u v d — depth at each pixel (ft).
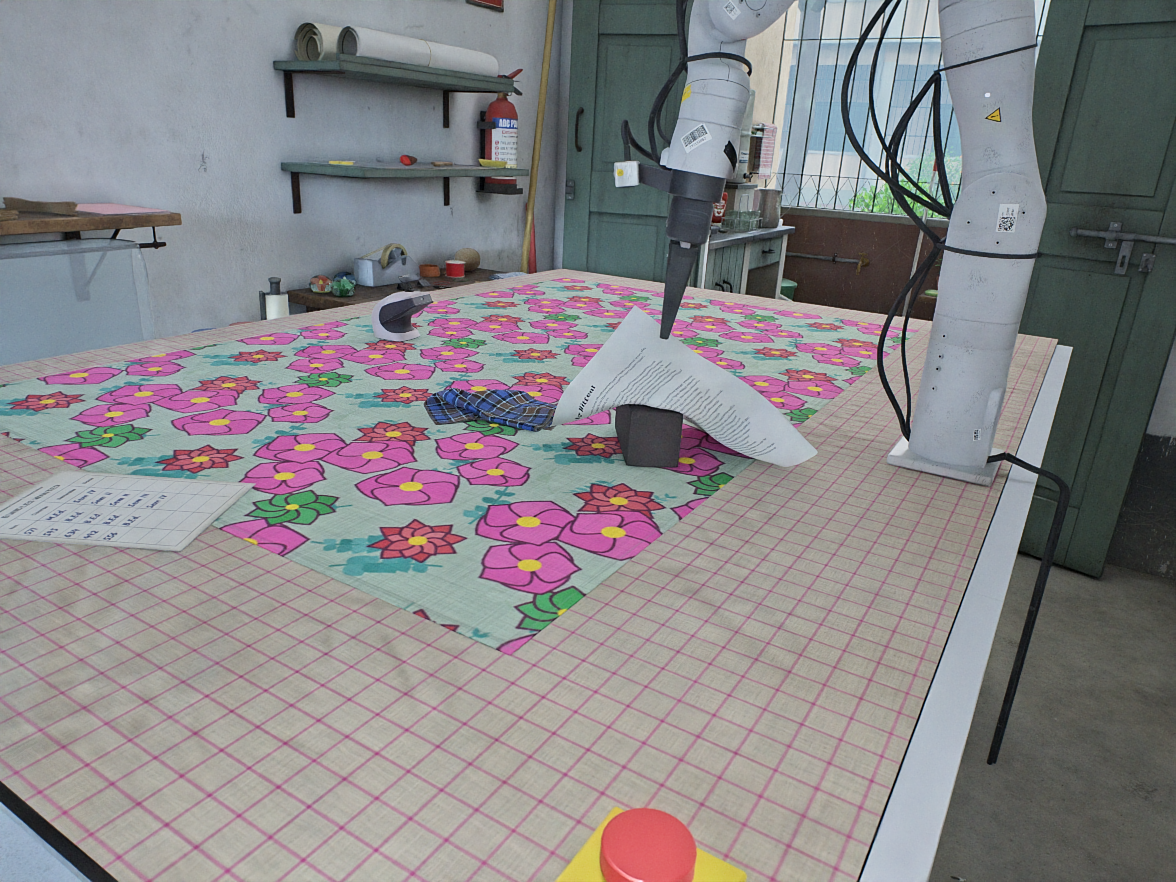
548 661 1.922
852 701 1.837
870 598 2.271
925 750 1.711
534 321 5.513
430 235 8.723
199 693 1.754
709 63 2.789
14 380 3.745
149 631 1.957
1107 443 7.682
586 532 2.561
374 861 1.372
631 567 2.371
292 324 5.090
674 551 2.478
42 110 5.325
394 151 8.021
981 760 5.519
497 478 2.933
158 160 6.046
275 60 6.690
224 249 6.670
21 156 5.280
